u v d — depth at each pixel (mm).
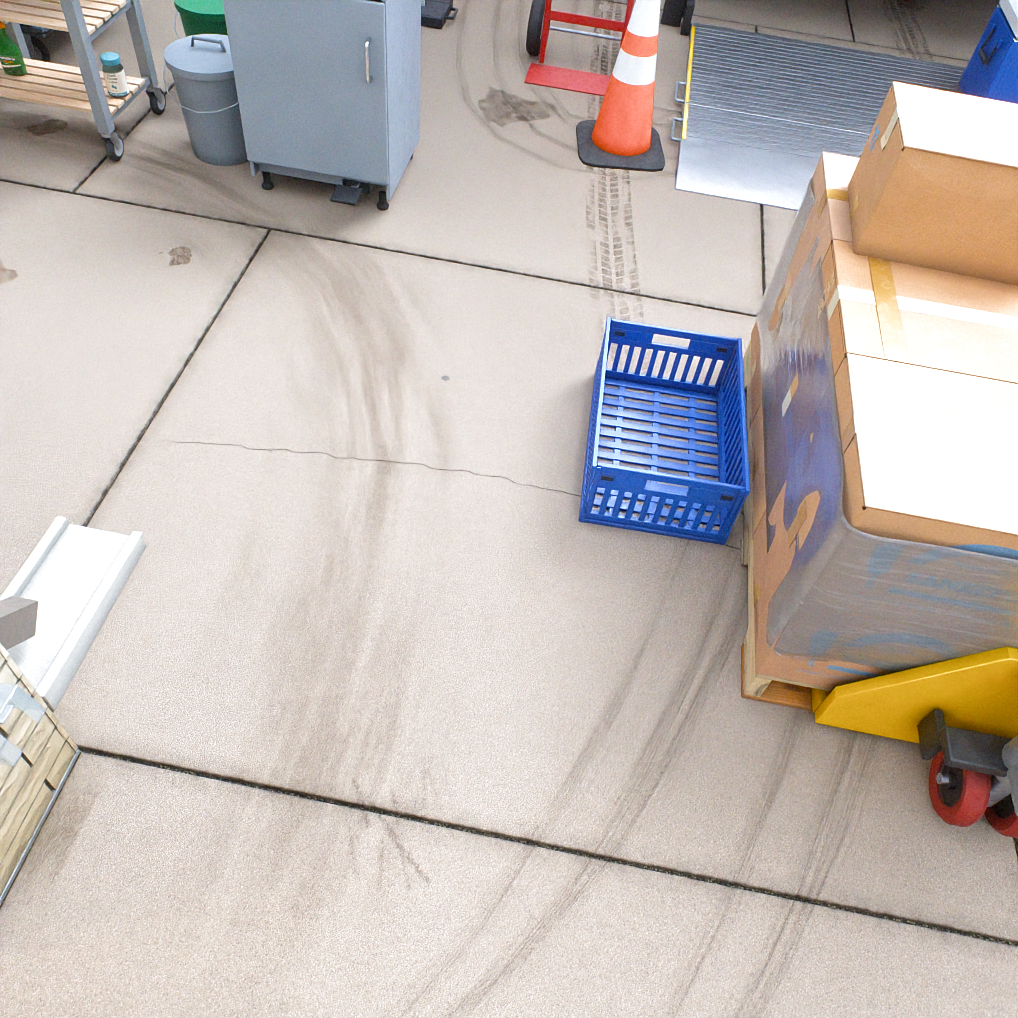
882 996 1654
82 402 2440
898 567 1574
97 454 2326
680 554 2285
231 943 1613
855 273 1904
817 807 1880
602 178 3446
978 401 1666
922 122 1825
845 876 1791
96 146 3271
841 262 1925
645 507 2252
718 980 1646
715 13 4604
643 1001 1613
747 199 3429
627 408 2621
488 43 4131
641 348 2585
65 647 1887
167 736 1852
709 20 4538
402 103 3019
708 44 4238
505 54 4072
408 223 3132
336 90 2810
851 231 2009
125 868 1679
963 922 1754
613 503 2365
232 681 1946
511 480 2397
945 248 1896
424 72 3885
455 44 4093
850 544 1549
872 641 1763
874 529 1508
